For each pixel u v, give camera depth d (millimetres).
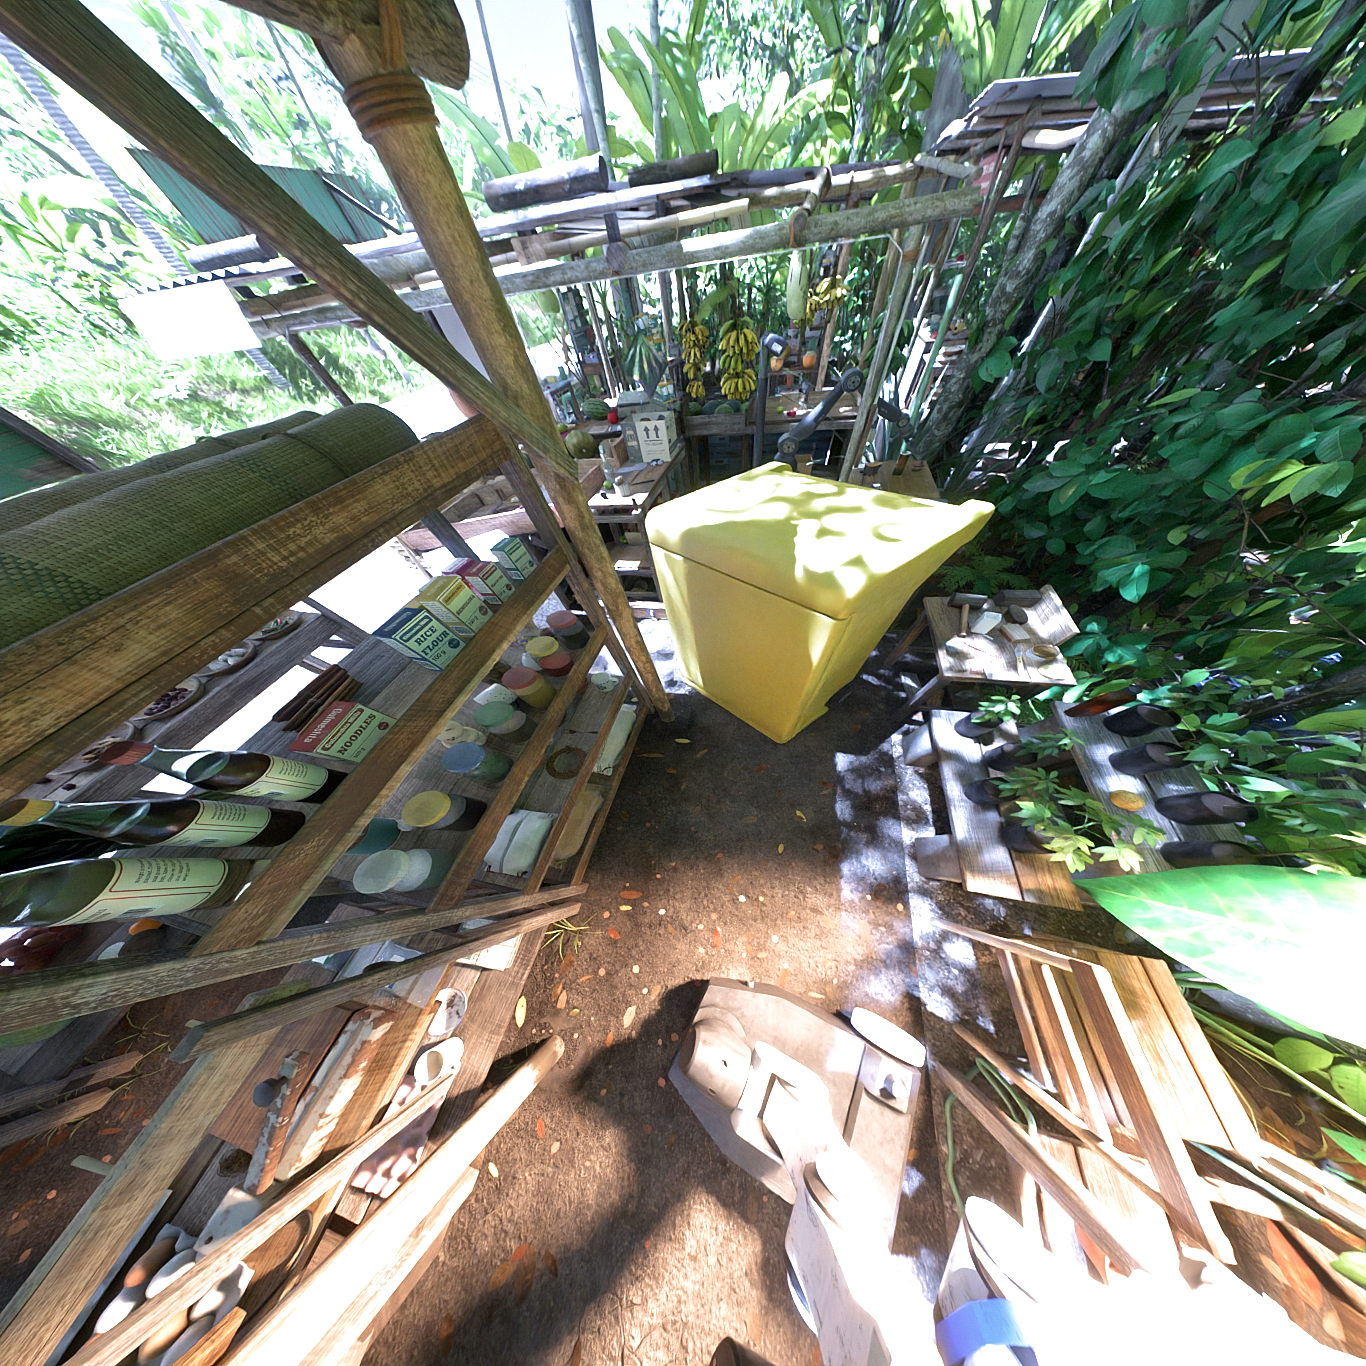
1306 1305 835
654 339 1768
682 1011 1273
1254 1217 911
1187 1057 840
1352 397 1094
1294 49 3849
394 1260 843
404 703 729
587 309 5945
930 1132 1048
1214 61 1544
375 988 621
